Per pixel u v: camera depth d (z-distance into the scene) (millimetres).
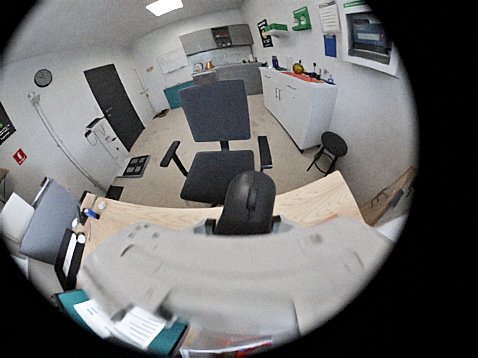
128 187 1529
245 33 1805
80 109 1163
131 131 2523
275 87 1258
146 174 1651
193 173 844
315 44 485
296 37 687
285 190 893
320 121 776
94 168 1381
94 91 1422
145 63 2699
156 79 3082
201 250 55
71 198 433
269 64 1826
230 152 898
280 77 1079
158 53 2520
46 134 566
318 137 908
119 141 2099
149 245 56
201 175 807
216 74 2492
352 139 441
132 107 2604
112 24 840
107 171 1653
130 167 1790
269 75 1354
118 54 1902
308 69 827
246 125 738
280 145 1330
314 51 563
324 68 513
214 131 839
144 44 2265
